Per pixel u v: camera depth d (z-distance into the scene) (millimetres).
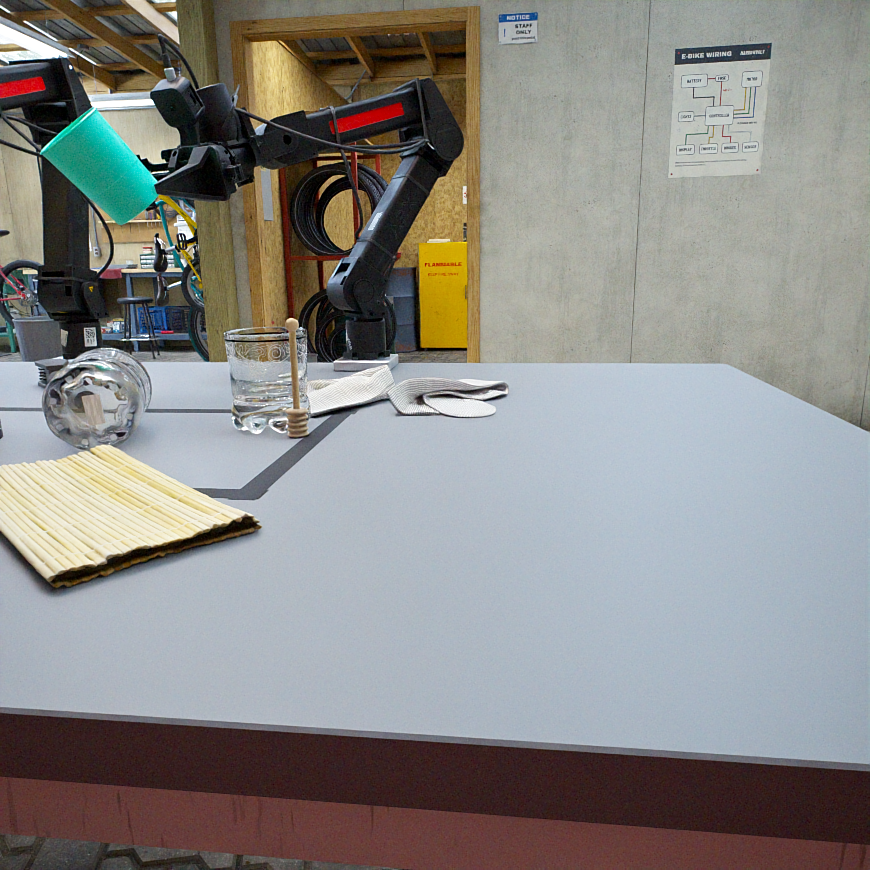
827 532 400
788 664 270
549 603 321
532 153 3530
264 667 273
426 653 281
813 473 510
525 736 231
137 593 337
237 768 243
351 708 247
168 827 266
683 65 3344
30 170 7785
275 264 4789
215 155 775
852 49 3239
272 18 3536
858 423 3641
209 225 3665
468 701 250
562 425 671
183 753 245
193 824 265
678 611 312
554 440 615
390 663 275
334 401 761
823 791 219
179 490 455
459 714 243
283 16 3527
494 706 247
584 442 606
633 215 3538
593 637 291
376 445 606
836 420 675
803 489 475
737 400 778
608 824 243
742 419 685
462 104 7031
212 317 3786
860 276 3469
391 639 292
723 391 832
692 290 3589
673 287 3597
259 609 319
